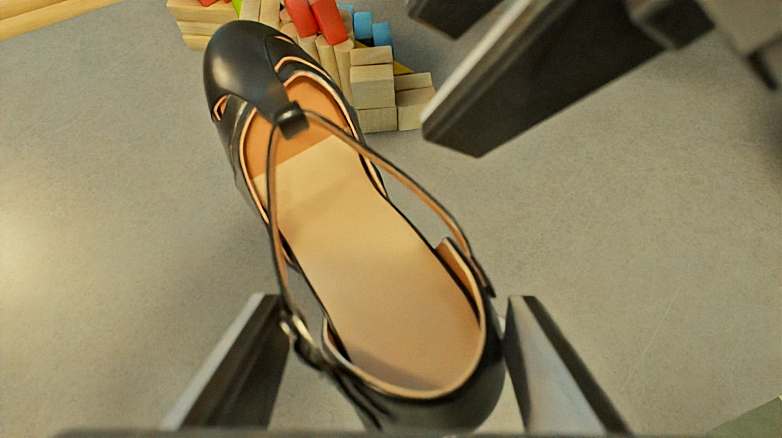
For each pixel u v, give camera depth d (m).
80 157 0.480
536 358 0.098
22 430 0.368
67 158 0.480
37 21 0.642
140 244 0.432
